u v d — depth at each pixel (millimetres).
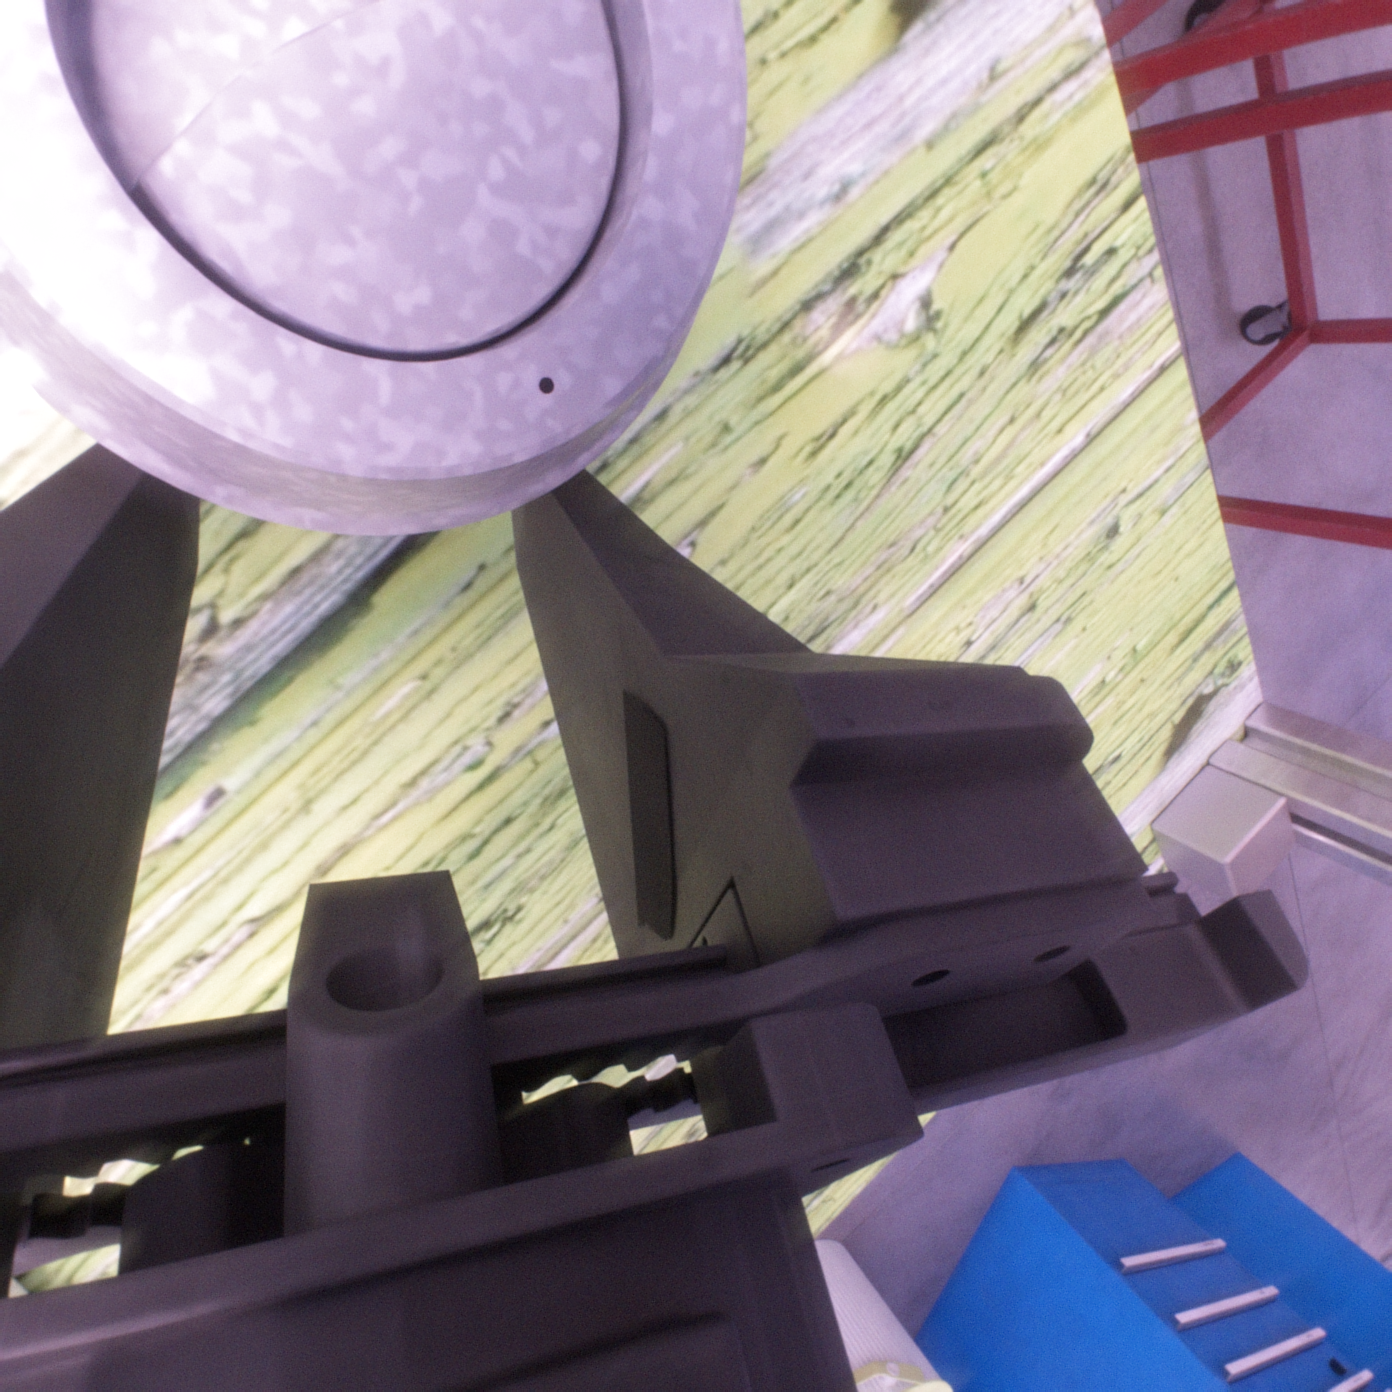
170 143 61
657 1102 79
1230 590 335
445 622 201
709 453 216
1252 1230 2744
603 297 73
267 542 178
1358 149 1535
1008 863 63
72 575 72
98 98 62
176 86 64
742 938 71
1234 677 357
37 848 70
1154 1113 2575
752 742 68
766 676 64
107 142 63
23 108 53
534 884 237
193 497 104
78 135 55
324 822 205
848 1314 1804
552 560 105
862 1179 364
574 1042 55
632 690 88
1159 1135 2650
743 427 218
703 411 211
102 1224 61
